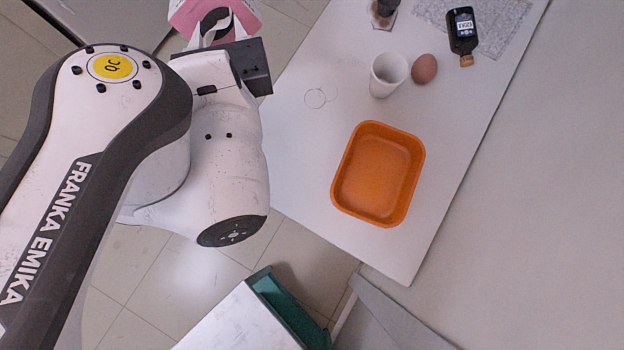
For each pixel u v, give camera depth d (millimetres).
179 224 281
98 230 178
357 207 674
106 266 1334
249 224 294
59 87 196
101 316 1292
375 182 687
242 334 793
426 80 704
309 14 1619
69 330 166
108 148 190
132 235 1364
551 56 627
